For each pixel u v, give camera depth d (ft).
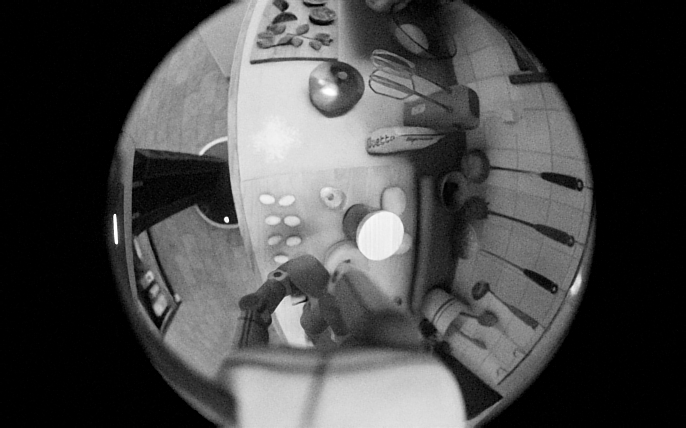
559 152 0.547
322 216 1.193
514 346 0.899
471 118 0.755
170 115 2.322
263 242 1.104
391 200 1.234
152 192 0.889
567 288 0.510
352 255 1.184
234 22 1.008
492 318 1.234
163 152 1.015
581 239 0.433
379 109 1.191
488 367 1.133
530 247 0.919
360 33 0.953
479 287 1.323
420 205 1.409
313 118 1.073
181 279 3.361
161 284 2.791
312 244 1.217
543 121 0.596
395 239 0.999
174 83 2.028
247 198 1.007
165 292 2.867
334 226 1.237
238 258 3.869
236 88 0.835
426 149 1.399
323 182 1.140
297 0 0.630
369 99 1.149
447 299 1.644
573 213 0.508
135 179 0.601
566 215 0.575
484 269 1.412
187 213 3.167
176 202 1.423
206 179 2.141
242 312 0.223
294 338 1.373
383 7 0.810
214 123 2.928
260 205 1.045
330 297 0.255
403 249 1.364
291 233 1.153
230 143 0.935
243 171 1.014
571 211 0.526
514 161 0.974
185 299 3.482
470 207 1.311
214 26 0.866
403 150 1.031
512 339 0.951
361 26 0.929
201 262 3.530
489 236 1.344
